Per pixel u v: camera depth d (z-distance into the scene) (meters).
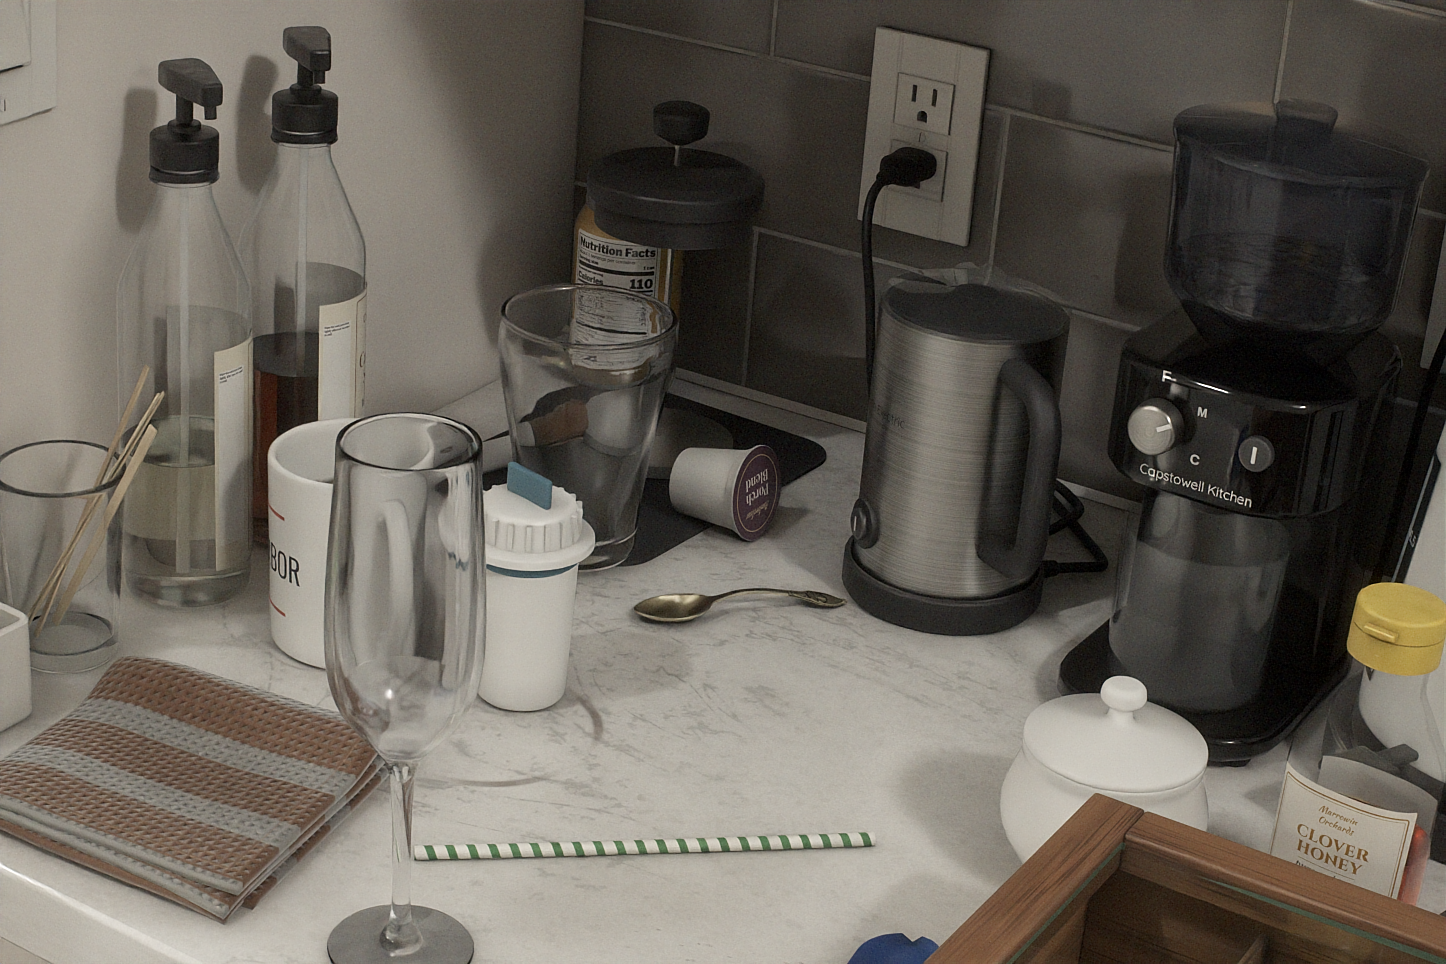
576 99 1.497
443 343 1.441
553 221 1.512
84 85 1.113
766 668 1.188
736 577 1.275
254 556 1.252
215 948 0.939
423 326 1.418
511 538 1.087
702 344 1.509
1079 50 1.321
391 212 1.359
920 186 1.390
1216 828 1.081
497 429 1.427
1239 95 1.282
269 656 1.157
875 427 1.224
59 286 1.136
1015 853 1.051
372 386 1.389
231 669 1.143
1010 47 1.341
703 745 1.116
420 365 1.426
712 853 1.033
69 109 1.109
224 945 0.941
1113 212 1.342
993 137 1.364
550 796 1.065
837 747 1.123
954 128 1.369
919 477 1.208
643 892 1.002
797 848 1.040
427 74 1.353
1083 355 1.379
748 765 1.102
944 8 1.354
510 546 1.089
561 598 1.109
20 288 1.113
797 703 1.158
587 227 1.423
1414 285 1.266
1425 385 1.193
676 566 1.282
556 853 1.018
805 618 1.239
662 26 1.450
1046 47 1.330
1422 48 1.223
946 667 1.203
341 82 1.286
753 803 1.073
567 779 1.079
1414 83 1.231
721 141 1.455
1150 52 1.300
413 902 0.981
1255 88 1.276
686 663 1.186
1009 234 1.379
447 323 1.439
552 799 1.063
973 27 1.349
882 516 1.230
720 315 1.495
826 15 1.393
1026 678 1.198
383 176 1.343
